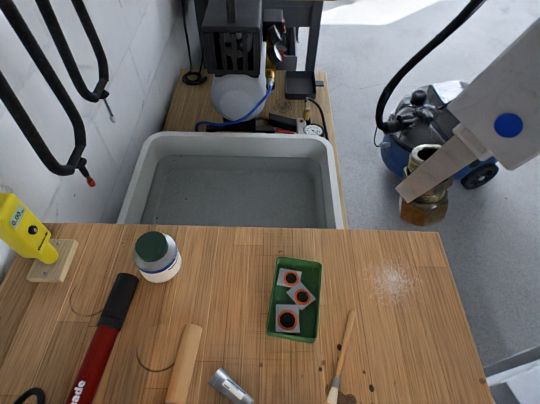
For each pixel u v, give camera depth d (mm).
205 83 1246
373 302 432
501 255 1469
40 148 416
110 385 373
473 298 1354
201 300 431
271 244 480
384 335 408
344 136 1906
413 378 380
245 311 424
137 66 924
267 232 492
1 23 456
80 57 644
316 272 454
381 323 416
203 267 458
